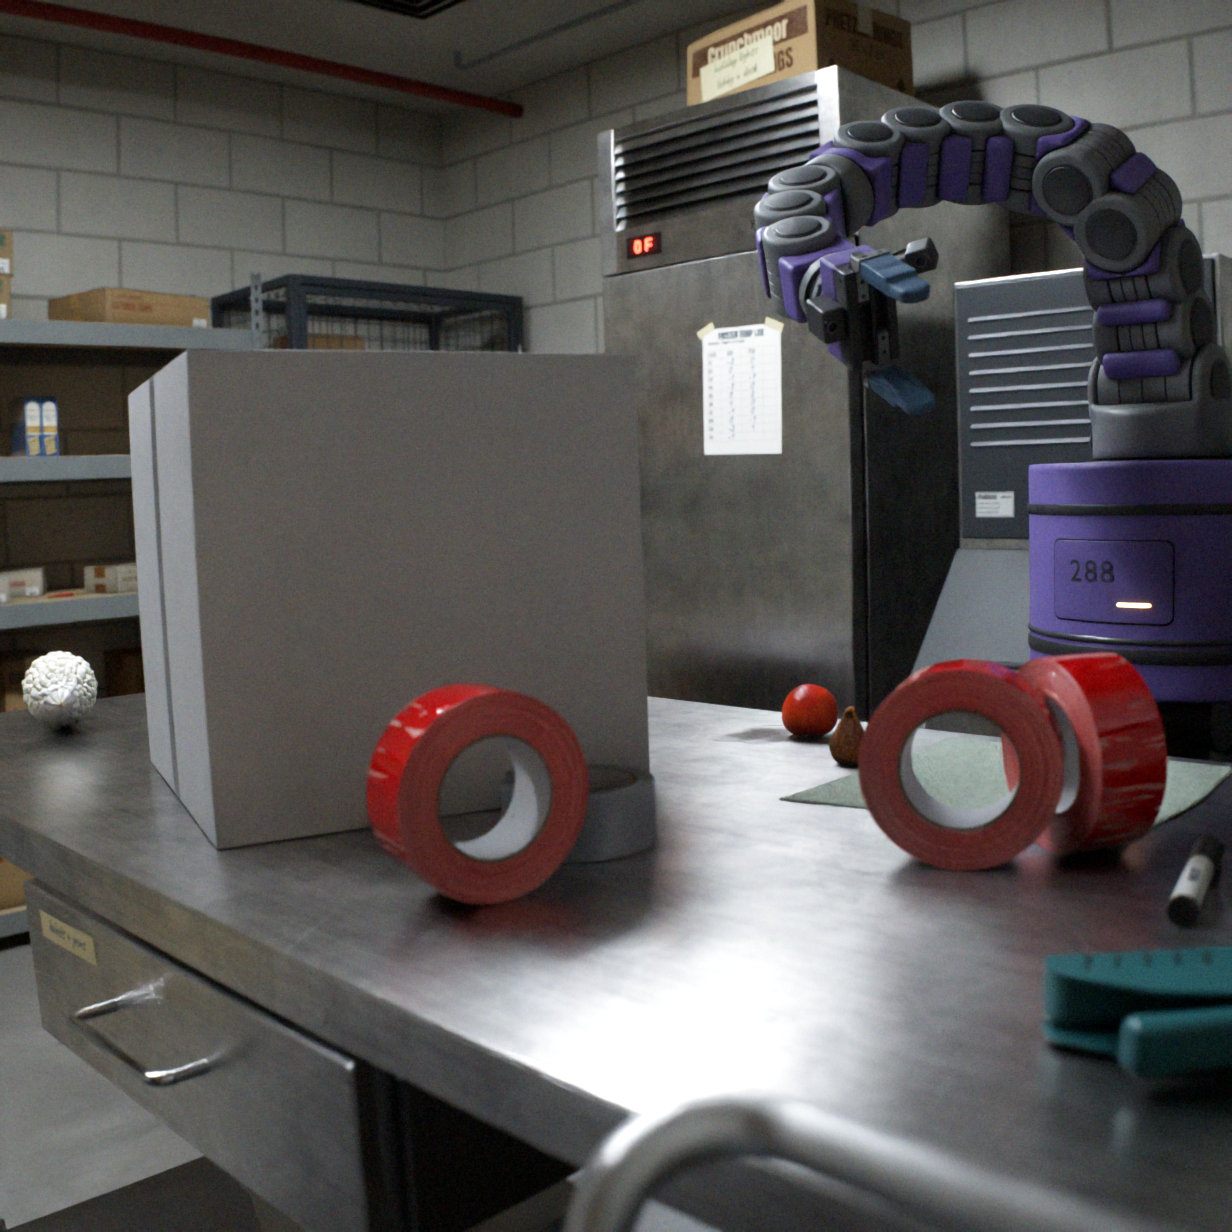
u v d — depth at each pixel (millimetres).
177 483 925
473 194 4513
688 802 1002
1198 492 1269
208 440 871
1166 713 1416
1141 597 1303
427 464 953
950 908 724
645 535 2972
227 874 832
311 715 921
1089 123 1333
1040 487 1417
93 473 3245
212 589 880
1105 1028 533
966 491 2546
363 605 935
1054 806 770
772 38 2836
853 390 2562
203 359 865
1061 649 1389
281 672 908
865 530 2622
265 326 4124
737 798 1009
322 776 928
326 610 922
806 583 2666
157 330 3357
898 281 1000
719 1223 472
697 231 2778
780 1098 384
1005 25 3047
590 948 684
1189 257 1316
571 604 1019
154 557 1066
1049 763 769
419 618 957
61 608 3196
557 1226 1331
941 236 2804
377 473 934
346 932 716
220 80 3934
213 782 888
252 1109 727
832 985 619
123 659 3647
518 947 688
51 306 3392
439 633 966
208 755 887
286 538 904
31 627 3588
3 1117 2221
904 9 3240
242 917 744
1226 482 1263
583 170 4120
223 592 884
